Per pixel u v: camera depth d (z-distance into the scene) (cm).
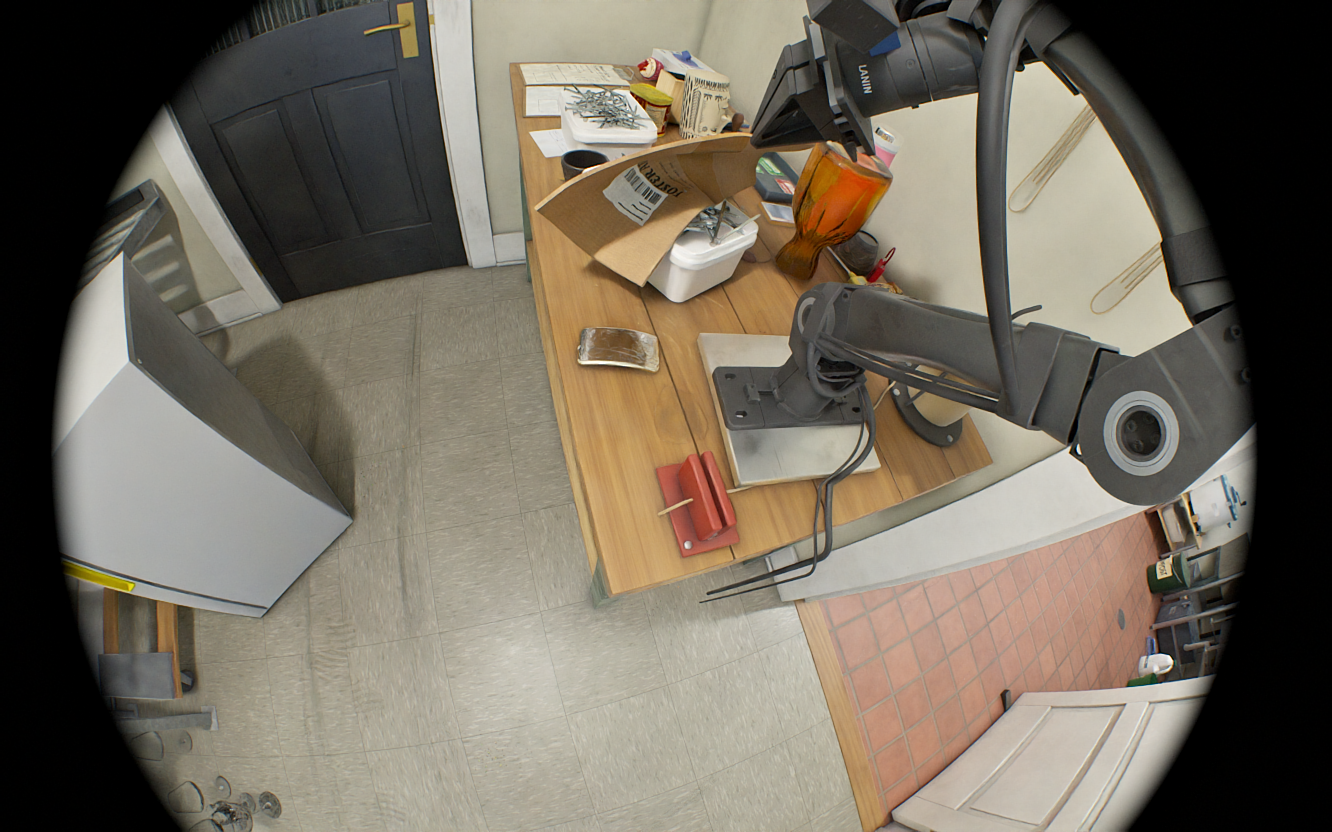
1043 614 139.9
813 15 14.0
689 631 113.0
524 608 106.8
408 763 81.5
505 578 109.2
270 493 69.9
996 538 51.1
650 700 102.6
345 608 94.7
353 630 92.9
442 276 151.2
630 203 40.8
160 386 36.6
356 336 131.5
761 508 38.7
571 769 90.5
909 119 48.4
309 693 81.8
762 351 45.5
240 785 61.7
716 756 98.5
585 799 87.5
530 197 52.9
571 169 49.2
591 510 35.4
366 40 63.9
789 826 91.3
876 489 42.5
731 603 118.8
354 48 64.2
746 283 52.7
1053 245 35.1
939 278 54.5
